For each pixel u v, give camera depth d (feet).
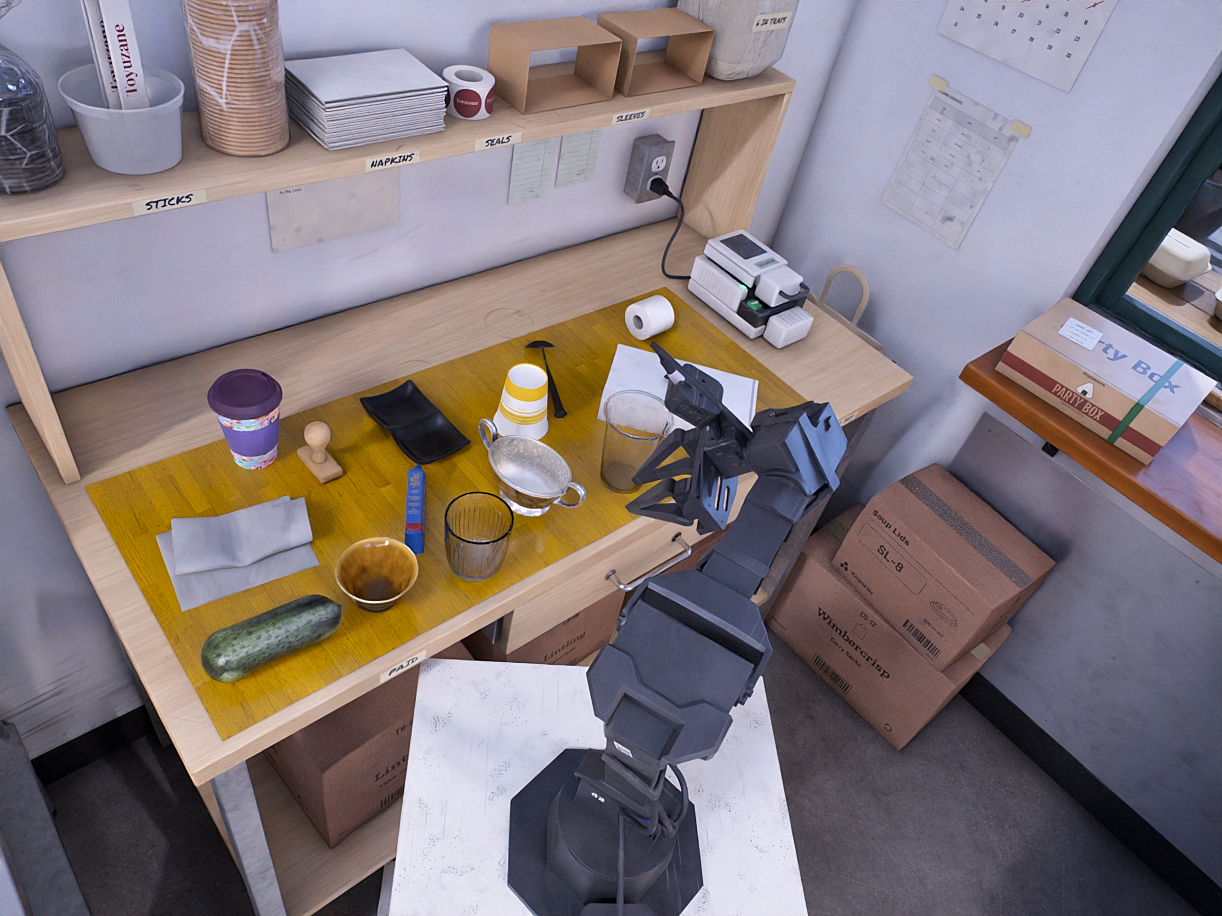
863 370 4.921
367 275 4.432
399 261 4.511
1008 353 4.782
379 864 4.626
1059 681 6.304
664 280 5.210
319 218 4.021
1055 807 6.485
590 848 2.706
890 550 5.953
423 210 4.400
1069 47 4.771
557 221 5.103
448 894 2.785
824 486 2.480
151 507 3.368
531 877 2.840
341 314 4.425
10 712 4.752
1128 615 5.712
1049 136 5.023
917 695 6.204
